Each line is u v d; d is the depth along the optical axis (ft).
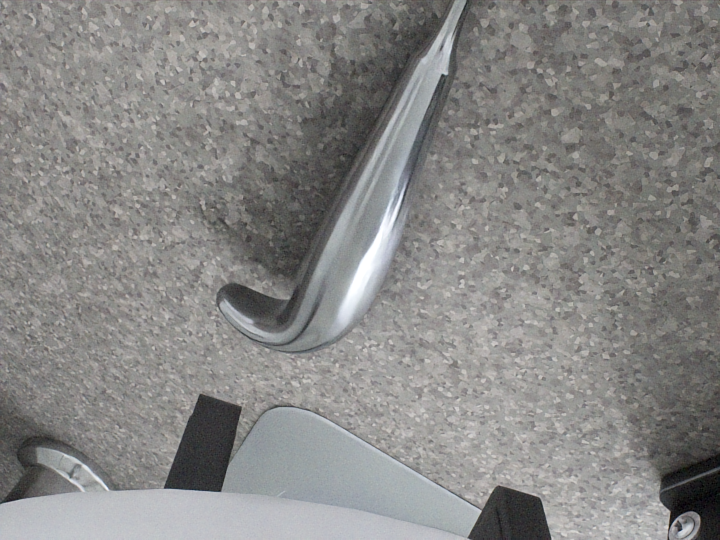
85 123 0.793
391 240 0.685
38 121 0.813
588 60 0.587
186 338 0.945
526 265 0.718
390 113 0.620
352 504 1.970
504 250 0.716
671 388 0.747
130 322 0.964
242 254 0.829
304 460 1.005
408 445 0.927
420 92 0.600
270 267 0.827
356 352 0.861
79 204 0.867
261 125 0.722
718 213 0.625
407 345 0.829
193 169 0.781
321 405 0.936
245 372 0.947
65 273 0.949
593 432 0.815
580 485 0.871
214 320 0.908
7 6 0.736
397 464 0.950
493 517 0.255
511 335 0.773
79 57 0.745
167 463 1.134
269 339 0.777
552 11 0.574
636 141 0.612
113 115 0.774
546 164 0.650
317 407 0.941
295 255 0.805
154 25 0.695
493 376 0.815
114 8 0.698
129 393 1.058
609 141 0.620
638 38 0.565
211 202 0.800
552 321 0.746
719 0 0.531
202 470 0.217
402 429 0.913
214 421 0.238
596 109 0.608
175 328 0.941
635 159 0.621
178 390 1.016
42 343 1.058
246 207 0.788
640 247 0.667
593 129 0.618
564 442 0.838
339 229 0.678
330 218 0.685
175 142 0.768
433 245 0.739
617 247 0.675
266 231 0.799
